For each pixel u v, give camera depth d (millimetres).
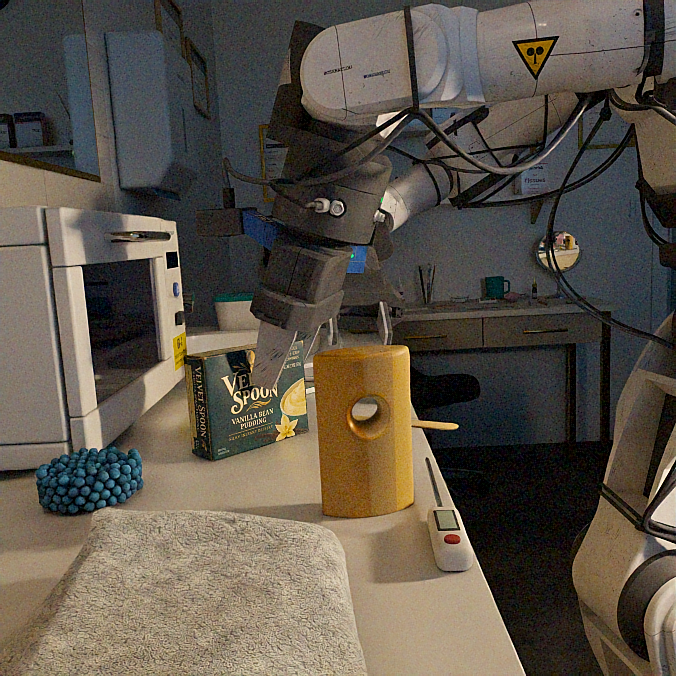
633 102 807
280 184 531
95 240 573
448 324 2560
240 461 558
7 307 518
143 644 252
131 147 1504
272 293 535
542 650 1688
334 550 331
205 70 2565
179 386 871
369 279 837
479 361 3038
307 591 289
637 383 866
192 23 2423
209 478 521
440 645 295
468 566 356
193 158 1723
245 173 2920
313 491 483
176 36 2133
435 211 2938
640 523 791
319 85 491
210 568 309
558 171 2907
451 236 2954
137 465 494
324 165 514
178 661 241
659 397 862
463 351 3031
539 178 2766
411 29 458
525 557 2170
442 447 3101
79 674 235
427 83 464
